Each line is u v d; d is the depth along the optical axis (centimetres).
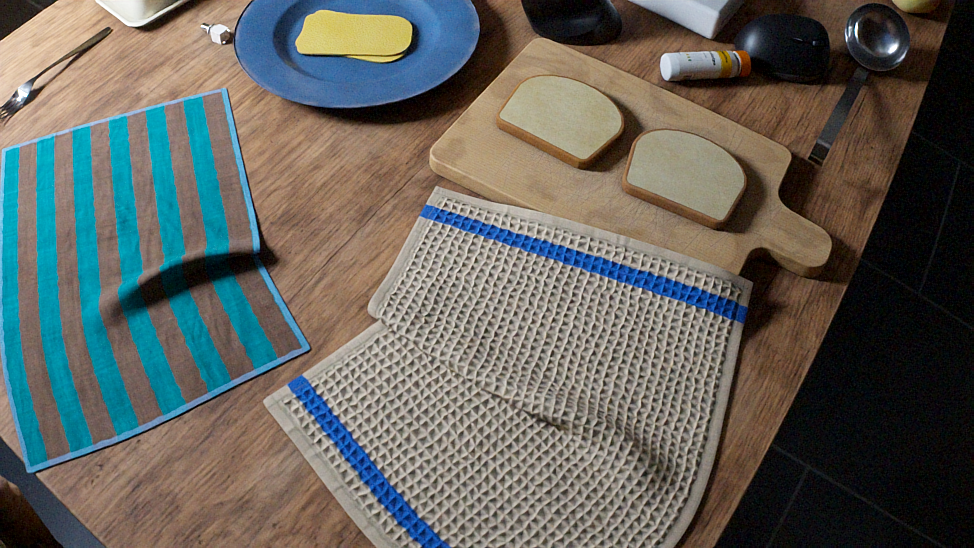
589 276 73.1
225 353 66.5
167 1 91.8
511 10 95.4
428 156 80.7
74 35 90.1
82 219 73.7
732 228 75.4
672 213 76.0
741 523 155.2
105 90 84.4
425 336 67.3
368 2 94.1
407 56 88.6
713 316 70.6
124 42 89.3
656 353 68.9
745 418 65.9
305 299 70.3
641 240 73.9
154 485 59.4
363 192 77.6
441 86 86.7
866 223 79.5
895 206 208.7
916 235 203.1
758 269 75.1
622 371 67.7
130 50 88.5
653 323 70.7
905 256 198.5
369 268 72.6
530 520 59.8
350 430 63.2
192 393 64.1
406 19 92.4
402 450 62.6
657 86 86.4
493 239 74.9
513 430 64.1
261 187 77.3
